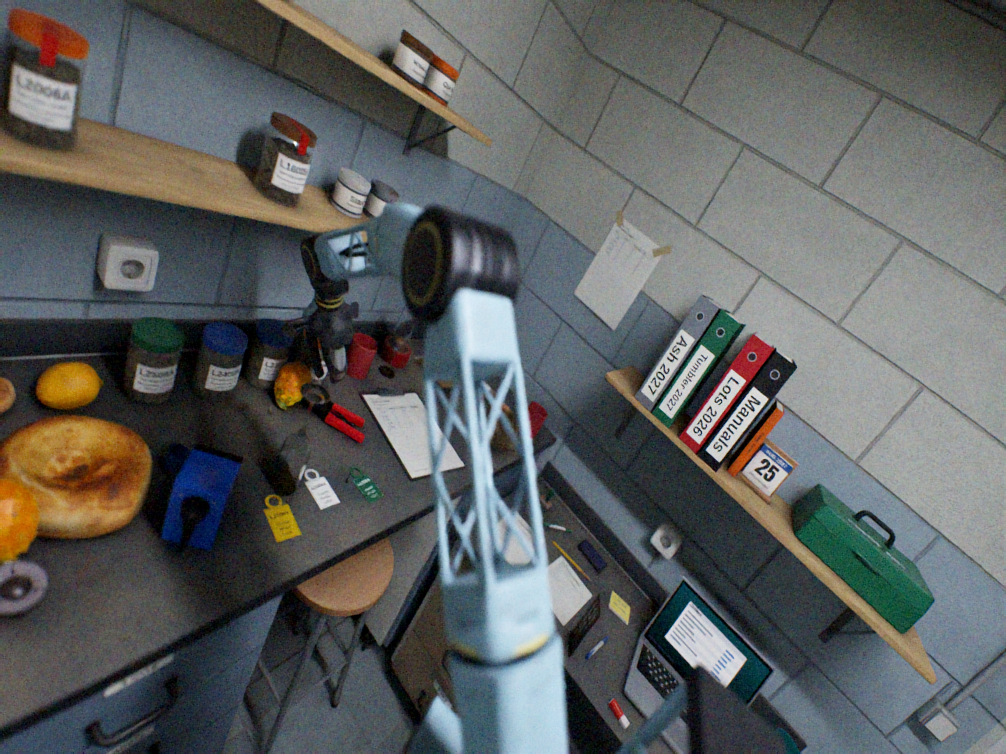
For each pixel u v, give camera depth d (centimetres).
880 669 131.0
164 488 81.7
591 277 171.2
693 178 150.5
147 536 74.3
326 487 101.6
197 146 89.7
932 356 121.1
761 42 137.9
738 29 141.0
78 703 57.5
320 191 112.0
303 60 95.7
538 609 44.6
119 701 67.7
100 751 70.7
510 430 51.4
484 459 54.4
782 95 135.9
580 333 175.5
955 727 118.2
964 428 118.3
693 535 157.3
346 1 95.8
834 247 131.3
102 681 58.8
